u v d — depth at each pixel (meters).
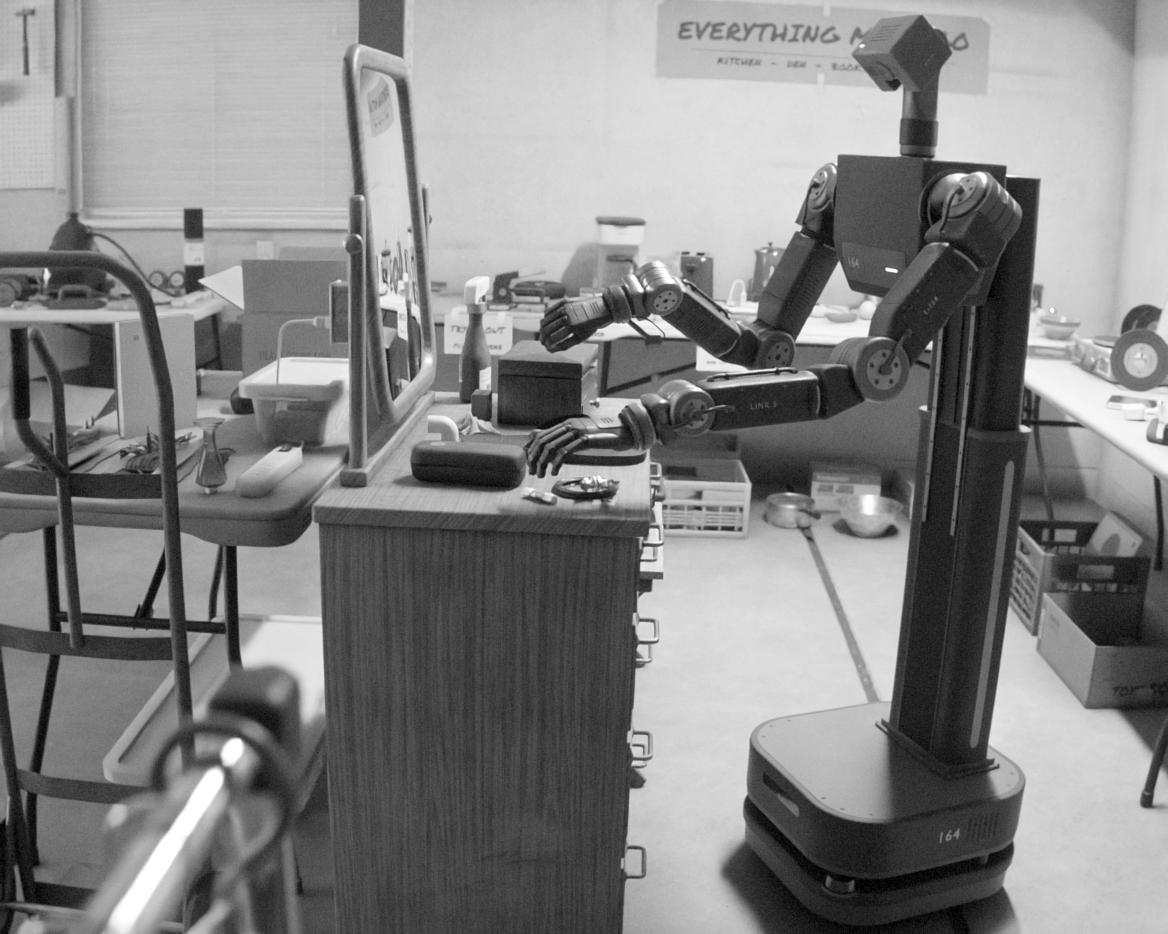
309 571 3.987
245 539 2.045
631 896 2.292
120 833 2.415
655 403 1.706
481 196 4.953
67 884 2.215
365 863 1.835
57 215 5.061
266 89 4.932
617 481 1.770
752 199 4.895
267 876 0.537
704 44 4.758
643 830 2.526
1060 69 4.692
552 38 4.787
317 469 2.299
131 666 3.211
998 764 2.265
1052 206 4.826
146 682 3.121
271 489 2.158
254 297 2.812
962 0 4.654
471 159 4.919
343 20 4.855
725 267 4.966
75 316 4.290
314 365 2.656
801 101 4.791
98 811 2.491
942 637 2.238
